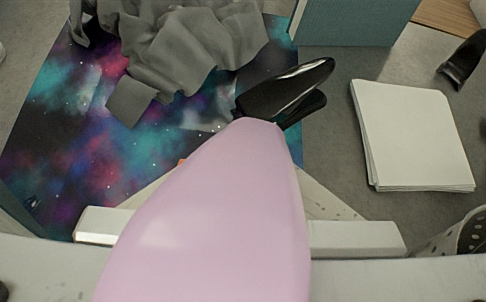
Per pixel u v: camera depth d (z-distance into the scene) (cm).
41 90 38.5
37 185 32.5
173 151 36.9
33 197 31.3
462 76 47.8
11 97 37.5
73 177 33.6
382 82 47.5
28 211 30.8
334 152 40.0
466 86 50.9
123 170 34.8
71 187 33.0
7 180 32.2
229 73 43.7
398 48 52.4
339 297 5.9
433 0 64.0
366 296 5.9
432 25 58.5
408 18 47.2
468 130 45.6
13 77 39.0
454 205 38.5
